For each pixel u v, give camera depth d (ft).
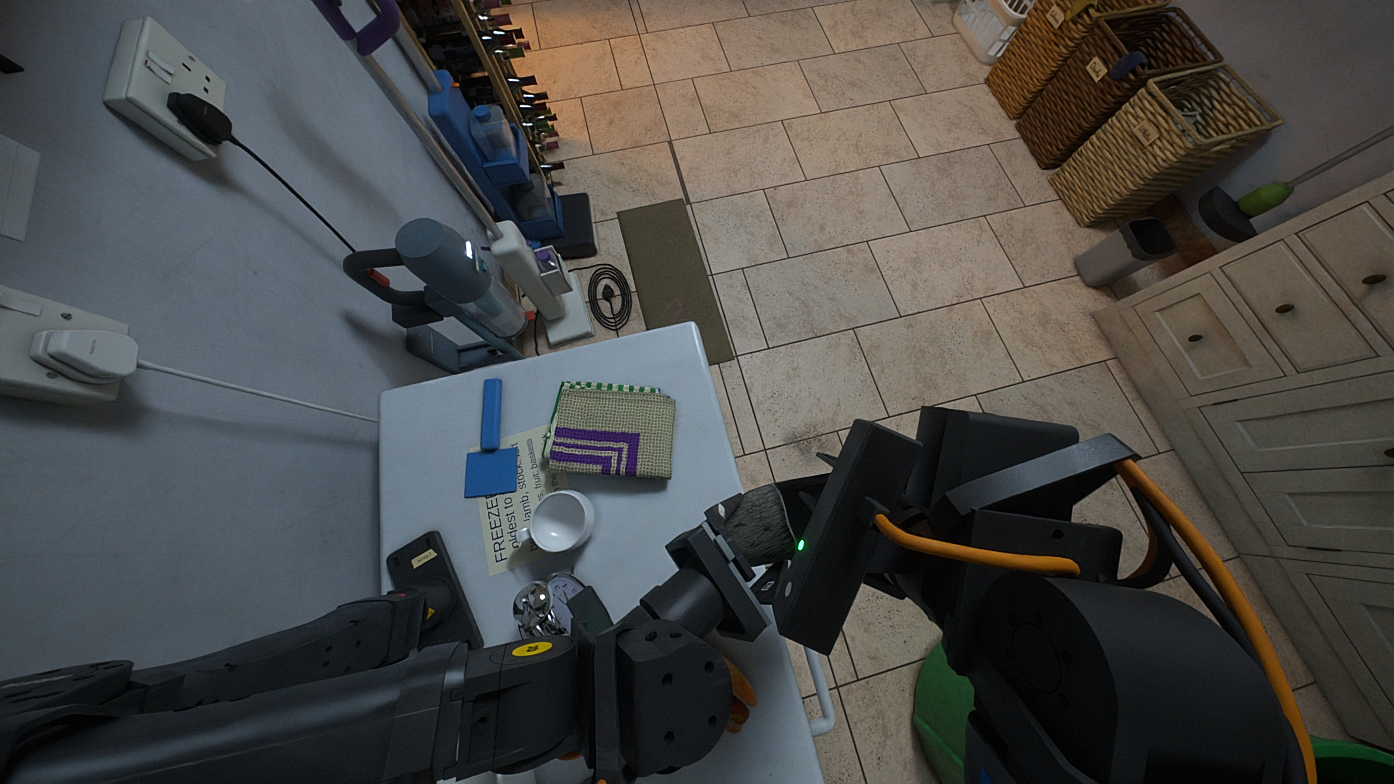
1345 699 4.015
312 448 1.961
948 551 0.494
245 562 1.564
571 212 5.501
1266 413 4.069
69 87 1.388
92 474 1.219
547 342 5.223
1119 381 5.184
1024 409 5.048
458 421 2.081
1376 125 4.105
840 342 5.290
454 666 0.765
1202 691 0.387
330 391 2.147
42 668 1.050
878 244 5.772
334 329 2.278
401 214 3.236
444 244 2.112
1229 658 0.405
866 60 6.932
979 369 5.204
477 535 1.915
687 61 6.854
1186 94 5.239
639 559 1.894
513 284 5.419
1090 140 5.511
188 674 0.828
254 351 1.798
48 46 1.360
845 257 5.695
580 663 0.894
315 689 0.707
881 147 6.334
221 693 0.890
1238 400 4.248
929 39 7.121
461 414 2.093
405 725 0.689
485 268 2.419
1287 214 4.794
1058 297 5.552
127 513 1.273
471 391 2.132
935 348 5.286
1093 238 5.865
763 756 1.671
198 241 1.679
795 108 6.559
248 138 2.031
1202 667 0.397
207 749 0.596
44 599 1.079
